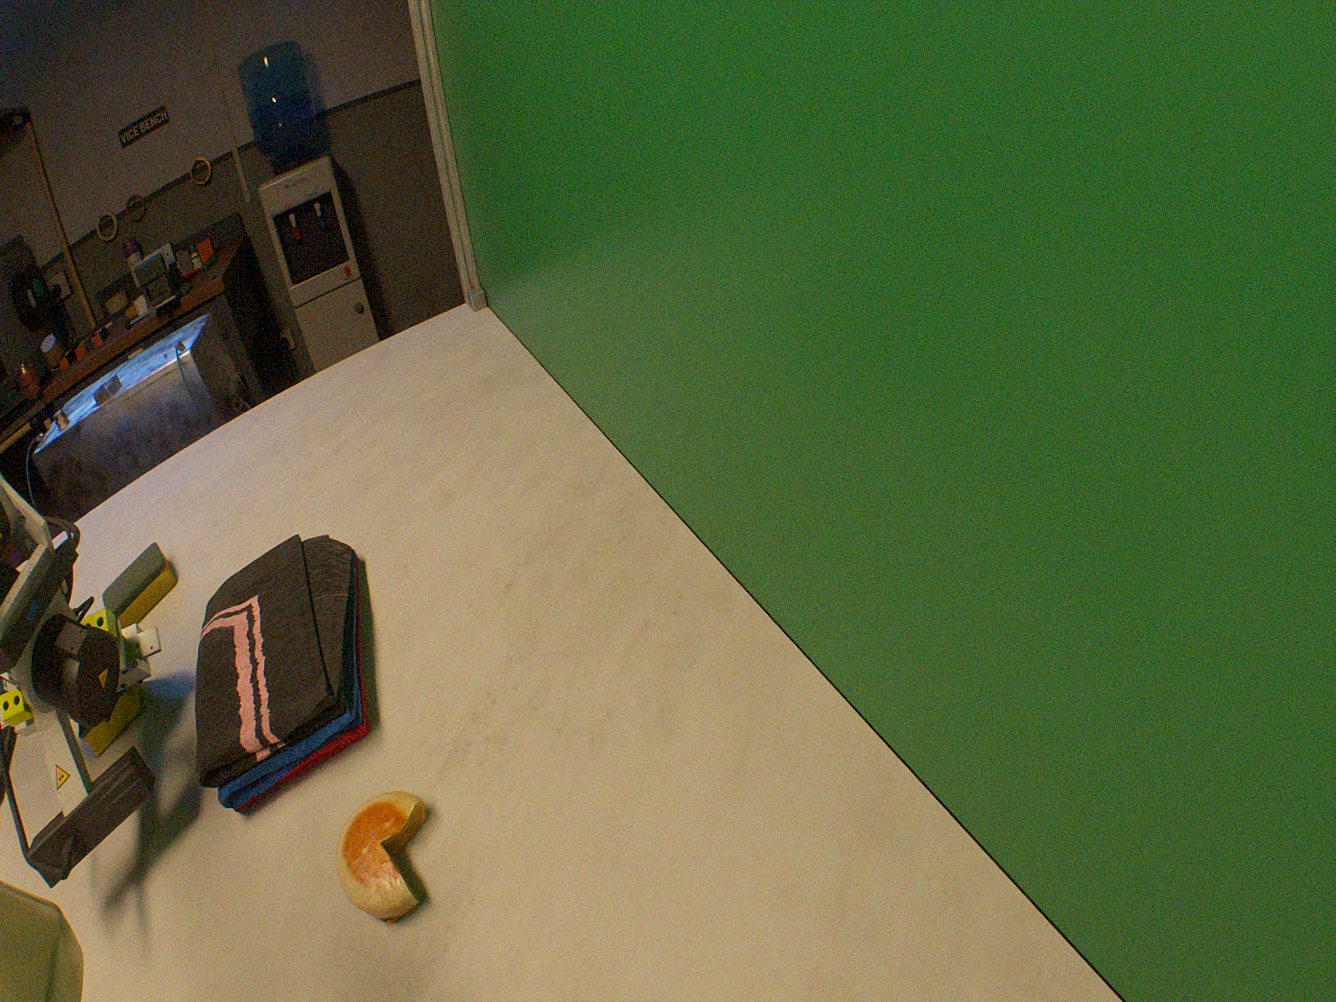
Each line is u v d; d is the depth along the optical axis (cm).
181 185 157.7
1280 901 12.3
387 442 65.4
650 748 36.7
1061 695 21.6
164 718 37.8
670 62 29.6
